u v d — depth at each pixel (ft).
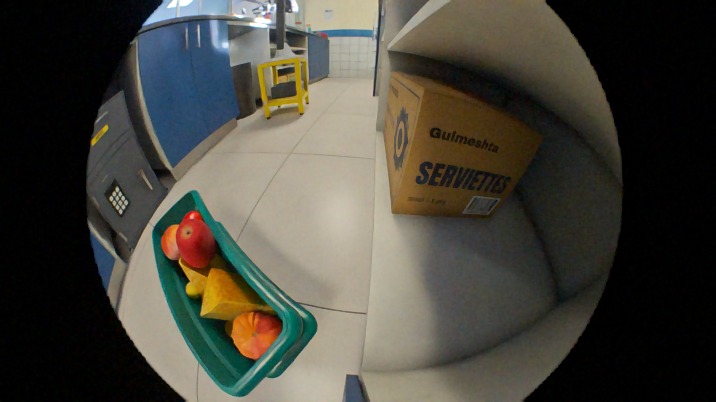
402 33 0.581
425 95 0.606
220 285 0.608
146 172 1.114
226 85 2.466
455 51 0.598
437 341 0.550
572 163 0.537
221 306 0.528
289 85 3.308
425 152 0.813
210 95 2.123
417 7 0.953
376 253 0.964
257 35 3.021
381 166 1.604
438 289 0.779
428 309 0.698
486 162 0.789
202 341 0.361
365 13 6.744
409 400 0.168
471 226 1.102
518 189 1.407
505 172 0.809
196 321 0.466
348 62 9.676
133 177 0.830
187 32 0.760
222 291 0.583
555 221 0.755
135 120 0.812
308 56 6.286
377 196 1.311
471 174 0.869
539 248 0.849
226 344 0.517
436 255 0.944
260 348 0.508
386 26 1.216
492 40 0.218
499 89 1.399
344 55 9.293
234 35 2.684
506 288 0.688
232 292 0.641
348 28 7.723
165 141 1.363
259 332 0.588
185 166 2.070
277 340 0.450
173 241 0.680
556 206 0.765
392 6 1.004
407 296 0.765
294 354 0.687
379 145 1.910
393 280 0.838
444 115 0.655
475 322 0.582
